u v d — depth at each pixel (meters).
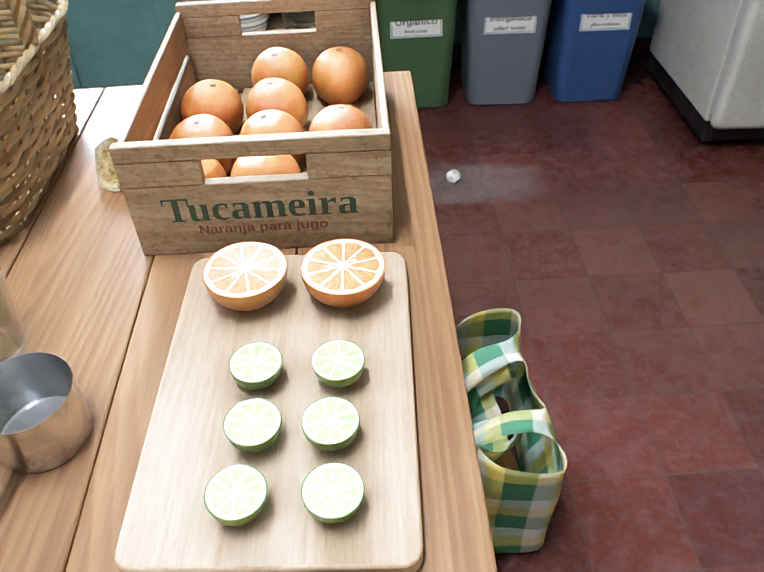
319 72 0.882
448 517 0.492
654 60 2.531
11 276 0.697
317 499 0.460
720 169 2.131
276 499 0.486
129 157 0.633
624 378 1.538
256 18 1.996
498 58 2.328
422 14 2.206
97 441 0.547
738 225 1.926
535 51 2.314
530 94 2.434
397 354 0.583
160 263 0.705
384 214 0.692
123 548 0.461
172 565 0.452
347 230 0.704
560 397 1.506
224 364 0.579
